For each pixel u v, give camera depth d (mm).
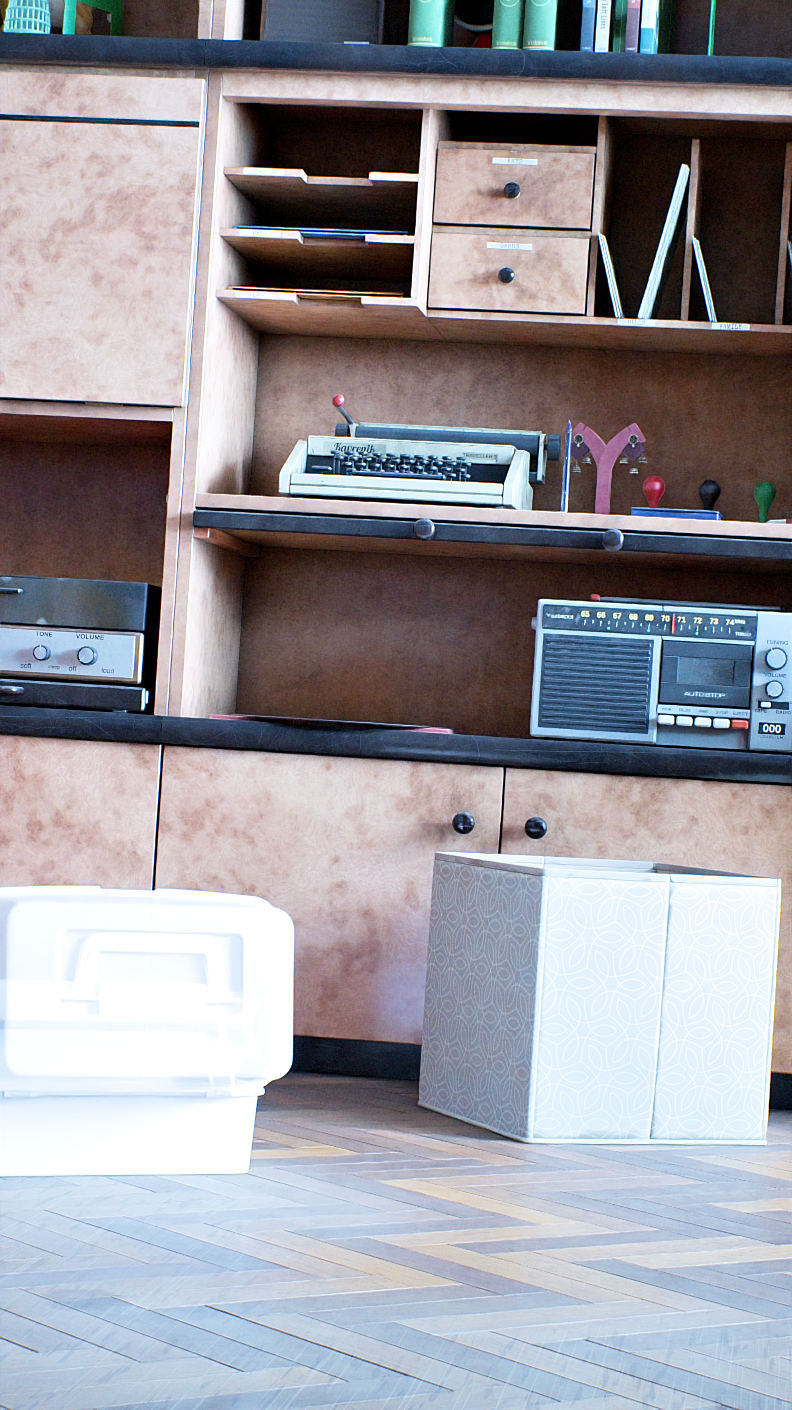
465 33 4233
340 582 4241
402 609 4229
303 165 4260
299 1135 3273
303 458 3981
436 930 3587
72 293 3890
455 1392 2035
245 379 4178
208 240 3888
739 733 3806
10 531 4306
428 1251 2587
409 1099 3663
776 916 3445
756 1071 3436
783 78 3761
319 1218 2724
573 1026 3341
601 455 4090
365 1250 2572
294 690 4247
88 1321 2195
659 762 3764
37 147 3900
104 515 4288
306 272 4202
